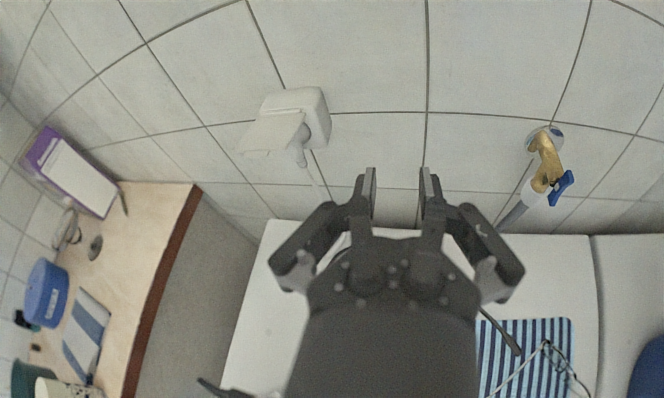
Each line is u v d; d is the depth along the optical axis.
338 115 0.285
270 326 0.364
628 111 0.140
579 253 0.279
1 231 0.358
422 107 0.246
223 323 0.629
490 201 0.353
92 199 0.515
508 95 0.201
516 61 0.169
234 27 0.206
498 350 0.257
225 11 0.191
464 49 0.179
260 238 0.745
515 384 0.222
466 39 0.171
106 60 0.248
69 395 0.204
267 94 0.276
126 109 0.338
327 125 0.279
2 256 0.353
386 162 0.336
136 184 0.588
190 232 0.530
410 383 0.055
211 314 0.586
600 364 0.180
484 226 0.122
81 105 0.343
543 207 0.328
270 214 0.570
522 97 0.196
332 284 0.116
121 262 0.452
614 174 0.215
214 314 0.597
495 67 0.182
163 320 0.438
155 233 0.468
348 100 0.262
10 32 0.167
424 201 0.157
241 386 0.317
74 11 0.172
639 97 0.120
